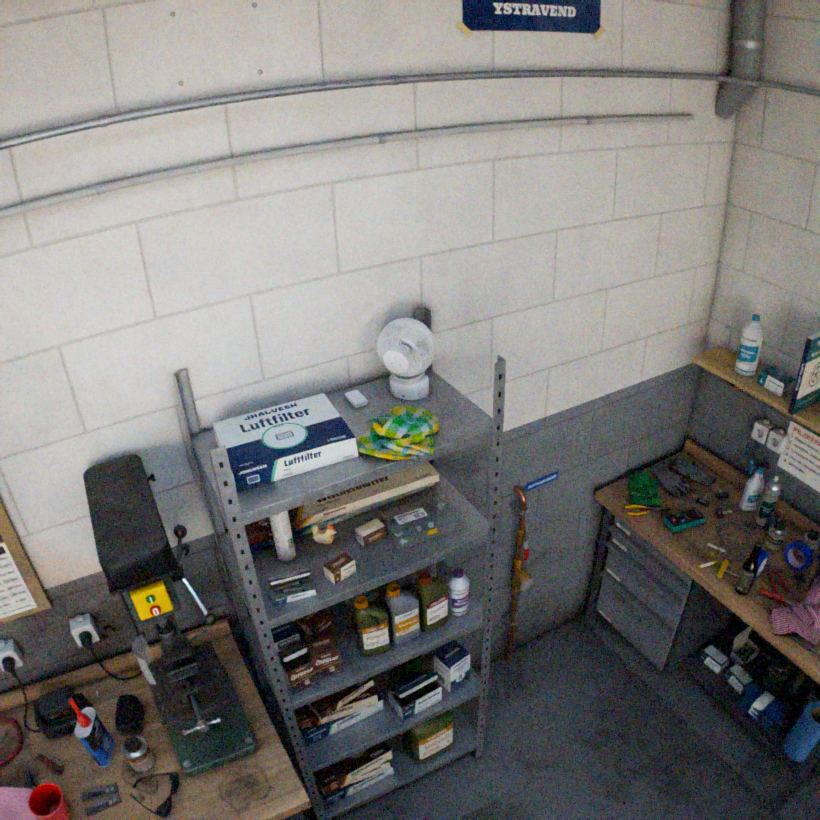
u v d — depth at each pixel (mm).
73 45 1199
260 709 1875
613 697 2833
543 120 1821
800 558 2337
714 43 2024
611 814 2343
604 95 1916
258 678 2301
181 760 1680
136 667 2000
